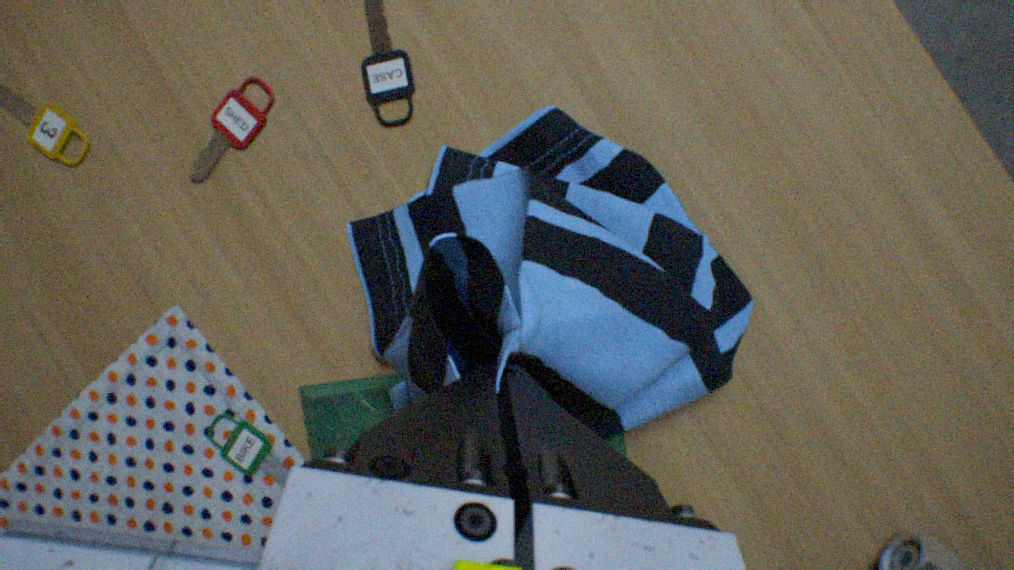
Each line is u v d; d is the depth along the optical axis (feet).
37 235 1.085
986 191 0.859
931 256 0.876
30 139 1.063
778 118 0.891
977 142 0.856
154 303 1.062
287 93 0.997
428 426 0.483
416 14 0.956
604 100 0.925
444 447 0.459
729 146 0.904
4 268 1.100
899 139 0.870
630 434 0.960
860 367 0.902
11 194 1.086
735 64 0.894
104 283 1.073
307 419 1.008
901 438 0.902
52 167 1.070
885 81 0.867
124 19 1.028
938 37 3.486
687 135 0.911
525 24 0.933
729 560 0.410
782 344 0.916
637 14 0.908
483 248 0.657
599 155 0.898
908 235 0.878
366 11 0.960
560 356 0.709
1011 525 0.889
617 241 0.843
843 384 0.908
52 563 0.347
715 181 0.911
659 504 0.451
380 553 0.360
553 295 0.731
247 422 1.044
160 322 1.059
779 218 0.902
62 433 1.105
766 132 0.895
